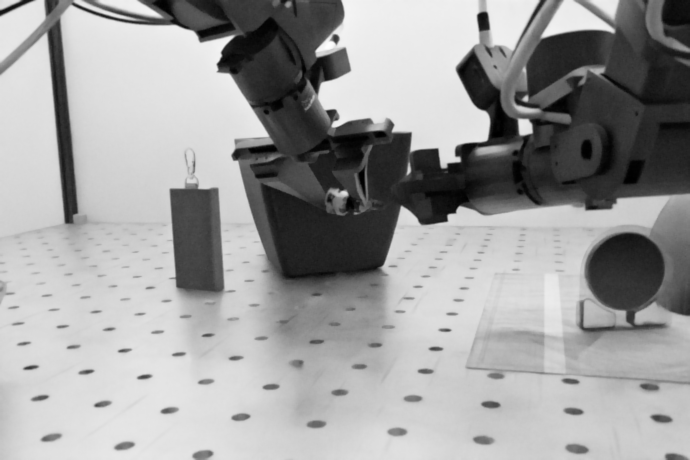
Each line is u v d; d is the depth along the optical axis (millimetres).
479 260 892
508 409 432
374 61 1164
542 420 415
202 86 1257
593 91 411
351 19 1164
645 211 1083
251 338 592
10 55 506
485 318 626
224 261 932
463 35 1118
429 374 496
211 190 747
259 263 911
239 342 583
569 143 429
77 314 688
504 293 712
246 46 579
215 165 1274
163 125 1290
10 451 397
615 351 528
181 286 784
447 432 403
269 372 510
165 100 1282
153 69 1279
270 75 575
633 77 380
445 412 431
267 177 667
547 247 957
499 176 512
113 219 1352
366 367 520
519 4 1087
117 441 405
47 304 731
